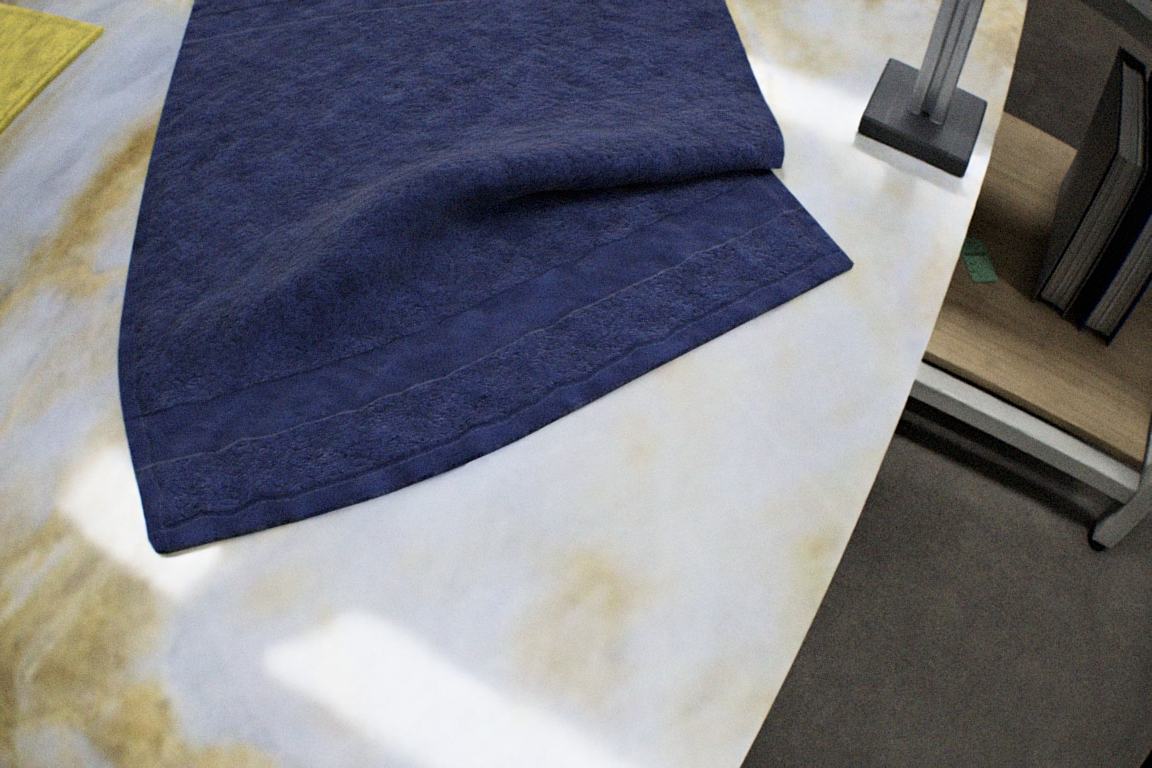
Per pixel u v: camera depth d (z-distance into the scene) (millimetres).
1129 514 1106
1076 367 1156
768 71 479
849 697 1114
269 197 424
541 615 326
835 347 386
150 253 407
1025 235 1279
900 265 410
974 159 449
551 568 335
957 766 1054
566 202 421
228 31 495
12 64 497
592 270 401
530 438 363
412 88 463
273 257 397
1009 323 1193
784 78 476
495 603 328
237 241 409
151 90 476
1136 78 1050
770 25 501
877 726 1092
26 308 396
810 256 406
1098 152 1059
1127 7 616
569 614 326
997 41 508
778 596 329
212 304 385
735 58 478
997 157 1365
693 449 361
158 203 423
